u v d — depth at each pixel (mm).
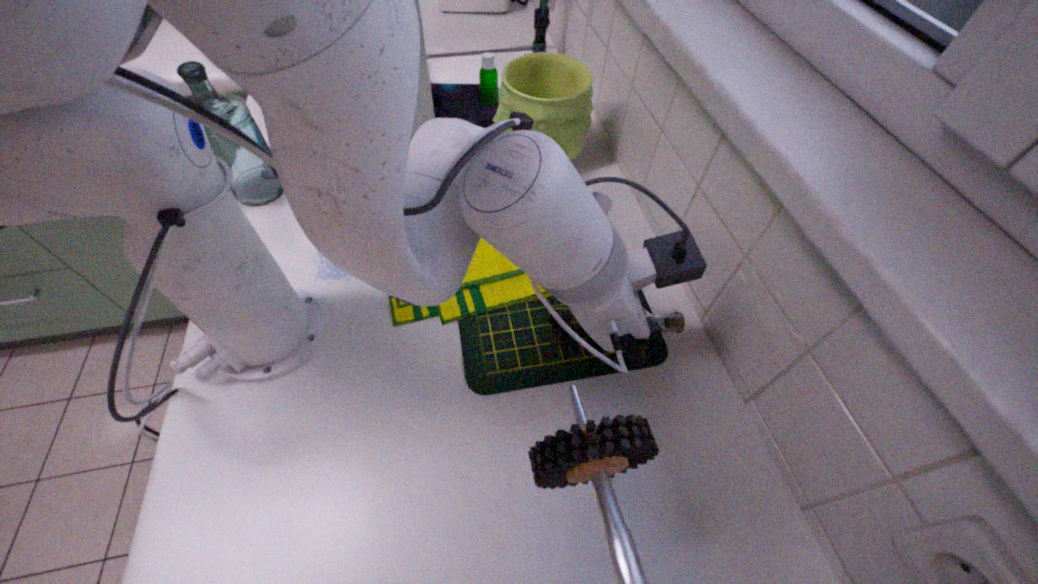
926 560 298
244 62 157
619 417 257
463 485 432
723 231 478
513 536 407
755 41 456
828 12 400
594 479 269
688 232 349
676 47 460
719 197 476
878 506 341
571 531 410
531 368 503
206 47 154
